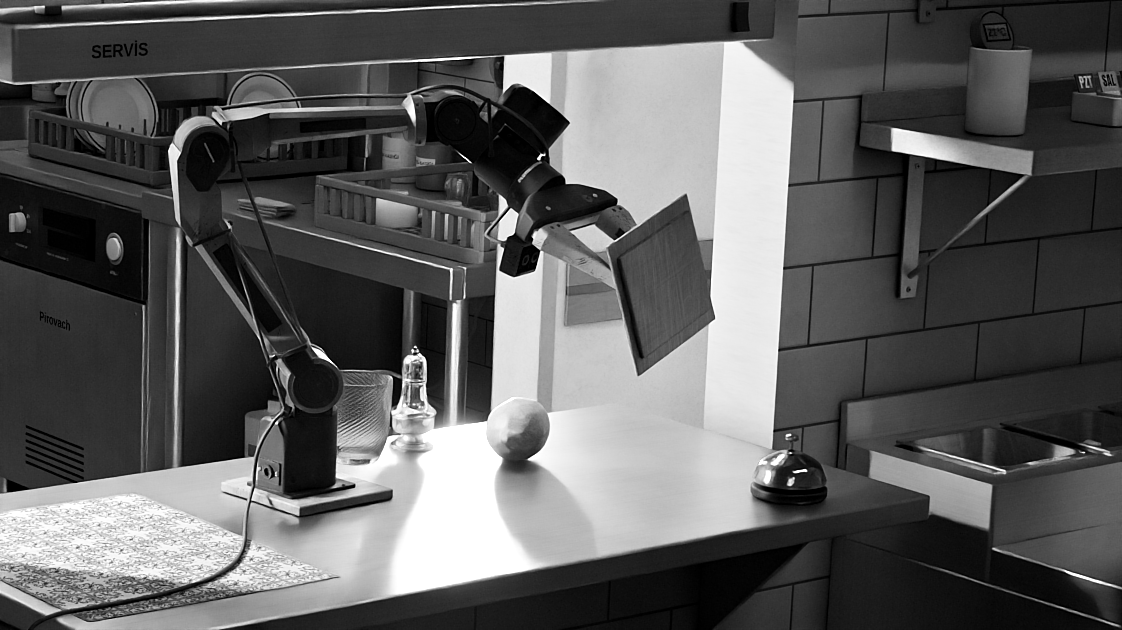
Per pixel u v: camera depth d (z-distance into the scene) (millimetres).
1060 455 3647
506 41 3226
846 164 3578
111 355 6182
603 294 5037
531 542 3158
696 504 3327
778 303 3563
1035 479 3503
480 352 6292
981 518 3486
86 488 3338
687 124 5079
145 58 2964
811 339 3603
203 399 6191
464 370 5291
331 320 6344
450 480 3408
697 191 5124
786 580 3660
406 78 6333
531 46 3247
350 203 5593
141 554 3077
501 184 3250
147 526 3184
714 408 3675
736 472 3474
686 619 3573
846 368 3648
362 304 6384
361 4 3142
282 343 3251
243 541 3119
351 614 2931
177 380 6043
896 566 3605
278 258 6231
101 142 6409
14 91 7452
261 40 3040
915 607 3587
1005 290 3788
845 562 3675
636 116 5009
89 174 6292
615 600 3499
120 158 6219
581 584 3103
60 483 6412
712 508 3312
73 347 6304
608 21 3304
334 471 3312
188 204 3204
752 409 3620
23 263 6425
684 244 3199
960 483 3506
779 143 3532
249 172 6265
